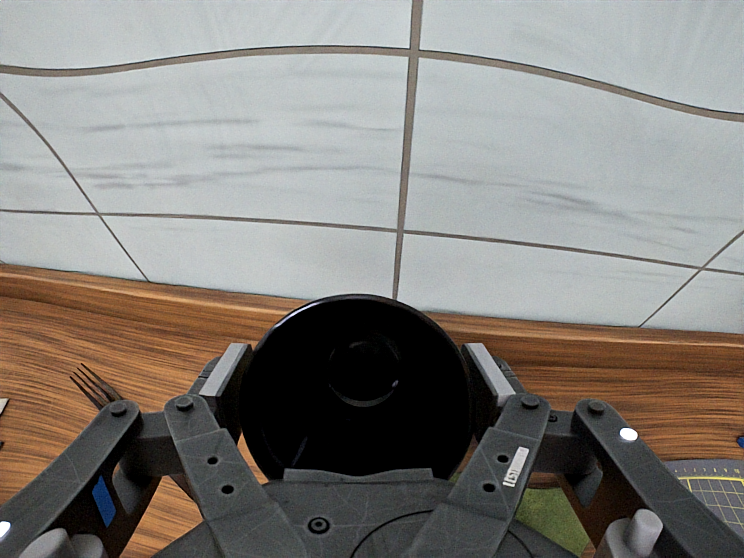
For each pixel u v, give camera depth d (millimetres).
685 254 190
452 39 116
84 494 59
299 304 274
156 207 207
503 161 159
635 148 139
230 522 50
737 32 96
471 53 120
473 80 129
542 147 150
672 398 290
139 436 83
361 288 261
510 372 123
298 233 217
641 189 158
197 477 62
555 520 232
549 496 243
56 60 125
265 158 171
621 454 73
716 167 137
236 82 137
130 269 275
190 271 266
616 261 206
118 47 120
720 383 296
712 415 279
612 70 113
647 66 108
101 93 138
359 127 153
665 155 138
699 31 96
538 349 281
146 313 305
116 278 284
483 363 121
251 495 59
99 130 156
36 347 307
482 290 248
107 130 156
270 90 140
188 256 249
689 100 115
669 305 240
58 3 108
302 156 169
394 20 112
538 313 267
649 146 137
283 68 131
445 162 164
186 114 150
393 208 193
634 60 107
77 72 129
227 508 56
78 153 170
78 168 180
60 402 279
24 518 52
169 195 197
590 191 165
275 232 218
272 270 253
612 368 306
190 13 110
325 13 111
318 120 152
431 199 185
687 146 131
